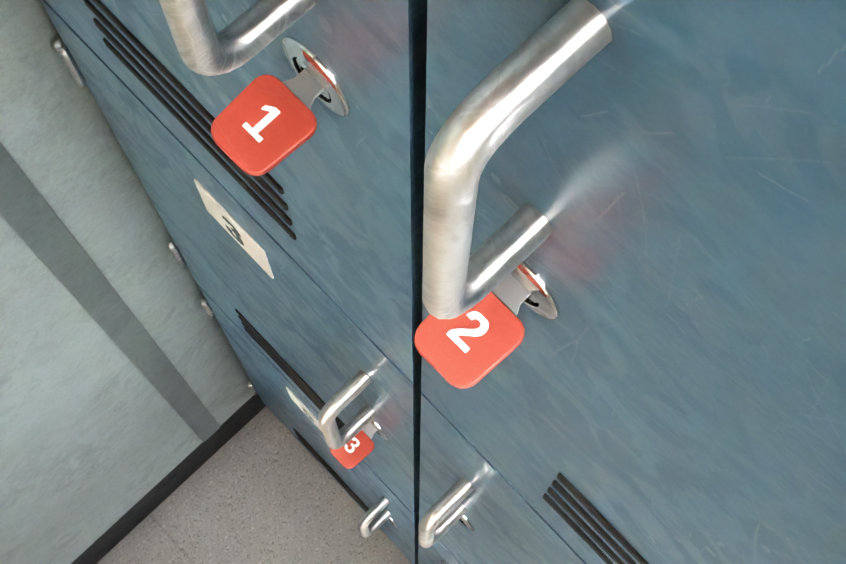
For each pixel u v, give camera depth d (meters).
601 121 0.248
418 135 0.358
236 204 0.684
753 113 0.202
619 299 0.313
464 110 0.214
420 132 0.358
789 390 0.270
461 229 0.243
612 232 0.285
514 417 0.511
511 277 0.365
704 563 0.436
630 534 0.496
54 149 0.883
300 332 0.863
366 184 0.430
